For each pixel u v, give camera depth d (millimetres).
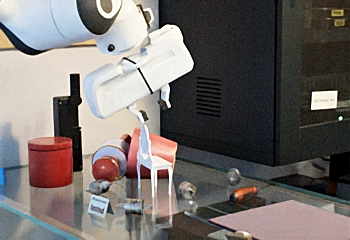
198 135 1758
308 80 1708
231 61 1634
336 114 1778
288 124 1554
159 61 1208
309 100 1723
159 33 1207
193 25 1727
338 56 2124
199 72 1728
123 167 1436
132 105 1212
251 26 1571
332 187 2198
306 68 2226
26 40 1080
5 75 1581
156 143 1432
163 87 1230
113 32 1133
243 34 1594
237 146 1651
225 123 1674
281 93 1527
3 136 1596
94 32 1048
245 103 1613
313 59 2200
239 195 1268
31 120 1636
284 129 1548
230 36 1628
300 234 1091
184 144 1806
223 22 1641
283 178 2122
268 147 1570
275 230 1110
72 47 1682
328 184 2235
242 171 2110
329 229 1115
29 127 1635
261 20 1545
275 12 1513
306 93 1709
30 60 1616
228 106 1659
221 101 1676
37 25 1057
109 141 1464
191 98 1763
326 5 2139
